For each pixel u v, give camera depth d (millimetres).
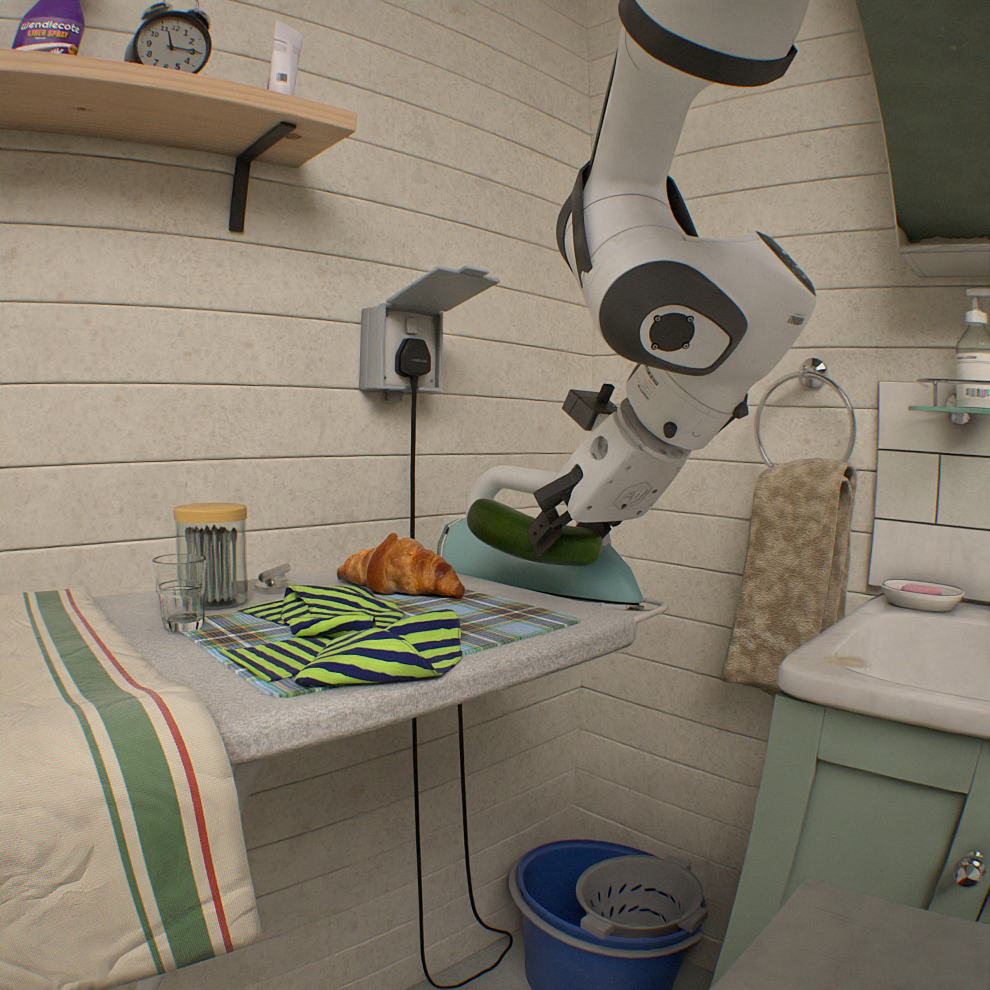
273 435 856
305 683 423
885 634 763
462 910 1171
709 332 455
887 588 802
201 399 782
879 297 873
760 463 1067
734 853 1086
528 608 657
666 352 466
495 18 1035
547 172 1158
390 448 985
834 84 861
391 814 1036
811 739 575
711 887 1118
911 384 839
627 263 442
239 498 830
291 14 776
